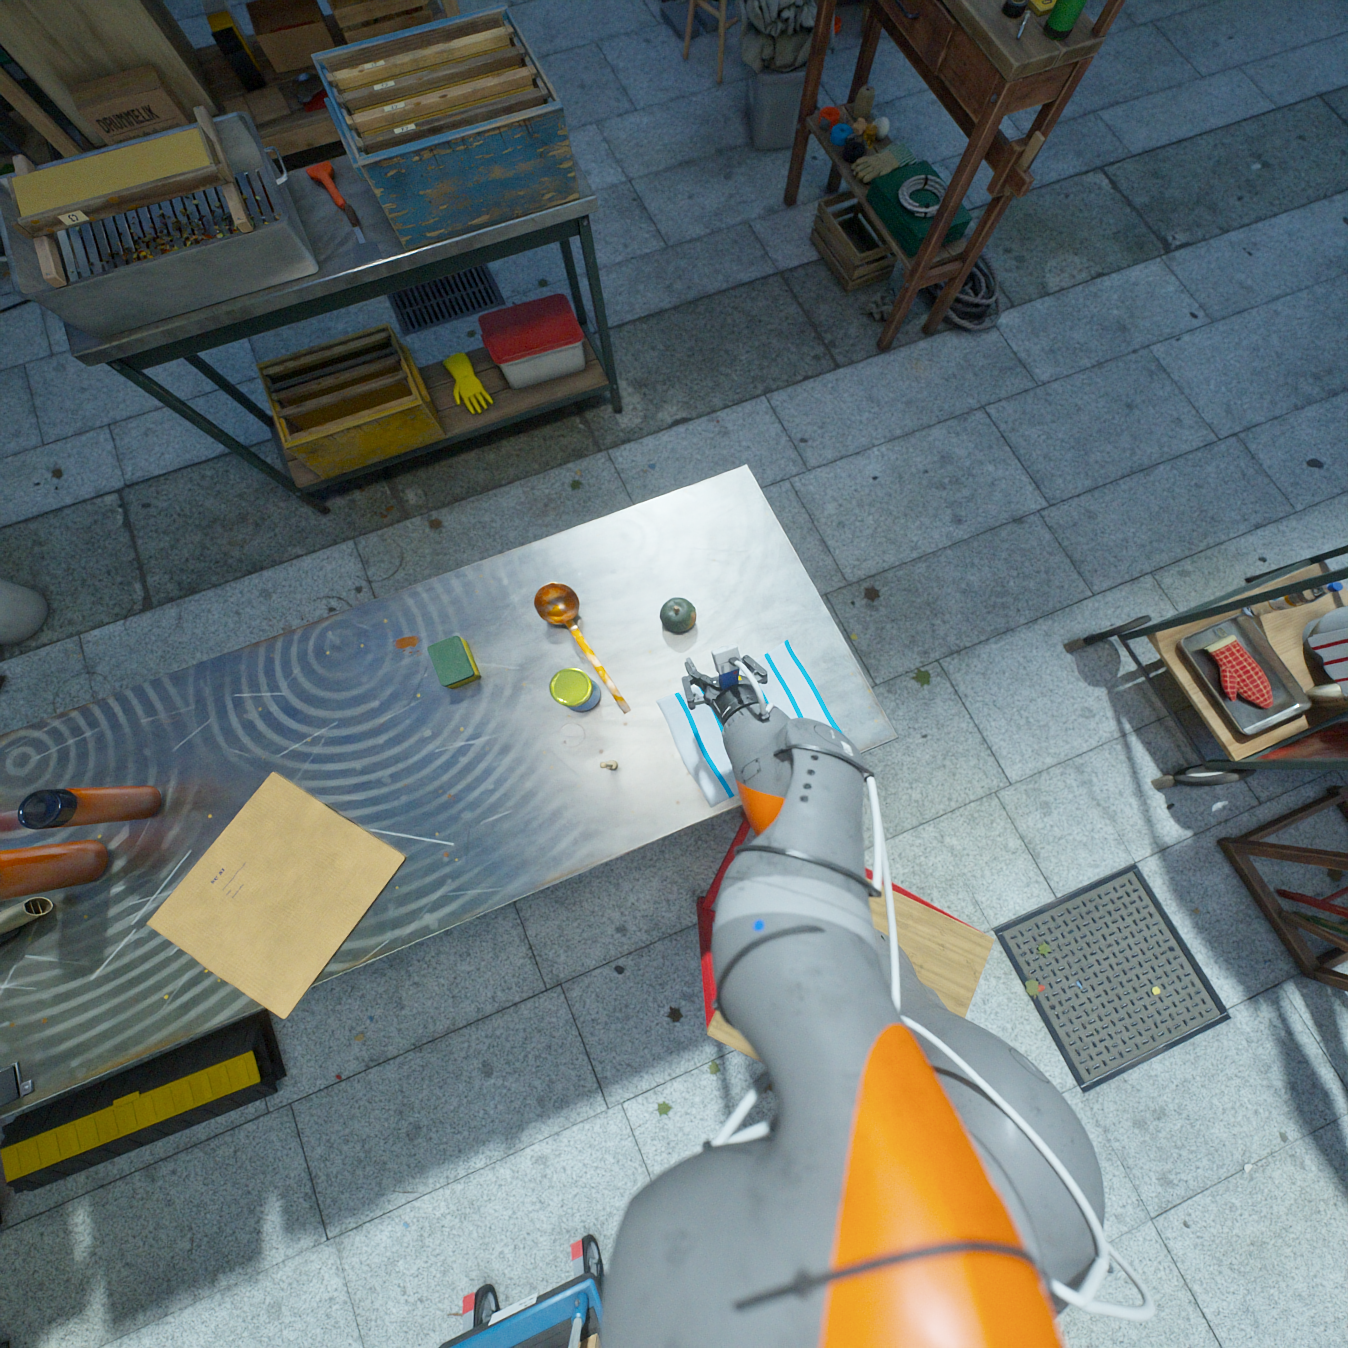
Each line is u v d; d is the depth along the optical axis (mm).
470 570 867
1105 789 1637
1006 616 1756
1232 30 2356
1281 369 1974
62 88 1707
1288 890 1577
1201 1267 1375
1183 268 2072
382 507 1822
